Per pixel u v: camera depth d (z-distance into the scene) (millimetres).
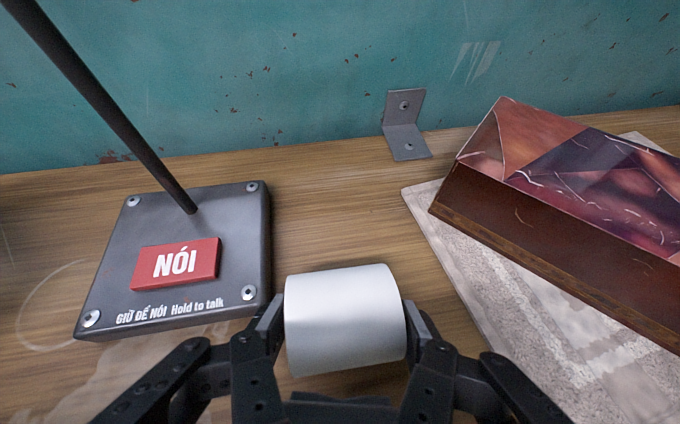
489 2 202
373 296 126
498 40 228
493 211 170
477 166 158
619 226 132
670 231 128
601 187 145
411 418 65
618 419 137
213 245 168
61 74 193
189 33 185
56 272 184
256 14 183
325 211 218
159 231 180
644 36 249
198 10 175
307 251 196
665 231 128
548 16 218
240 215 189
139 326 146
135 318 147
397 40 213
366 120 276
